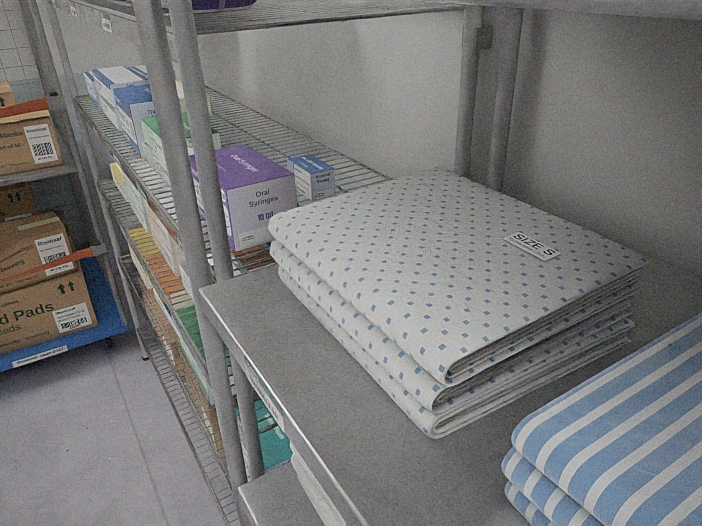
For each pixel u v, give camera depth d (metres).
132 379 2.294
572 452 0.298
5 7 2.343
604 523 0.281
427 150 0.989
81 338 2.281
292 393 0.465
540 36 0.716
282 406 0.452
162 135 0.538
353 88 1.144
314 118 1.335
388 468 0.394
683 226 0.624
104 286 2.644
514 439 0.323
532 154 0.783
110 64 2.639
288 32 1.326
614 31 0.629
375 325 0.451
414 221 0.544
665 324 0.533
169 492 1.800
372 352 0.444
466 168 0.871
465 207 0.568
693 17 0.106
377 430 0.426
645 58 0.607
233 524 1.690
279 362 0.501
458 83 0.872
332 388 0.469
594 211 0.721
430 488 0.378
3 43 2.390
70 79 1.813
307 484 0.716
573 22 0.670
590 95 0.678
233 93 1.778
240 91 1.718
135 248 1.510
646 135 0.631
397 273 0.464
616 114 0.656
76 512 1.745
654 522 0.262
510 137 0.810
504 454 0.402
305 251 0.515
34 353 2.203
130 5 0.964
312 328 0.545
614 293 0.472
